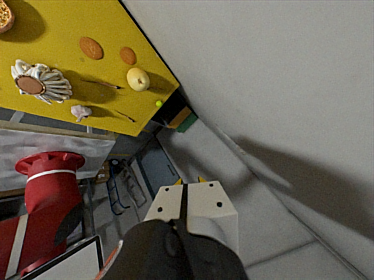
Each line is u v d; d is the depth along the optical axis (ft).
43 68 0.631
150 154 7.116
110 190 5.700
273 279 2.416
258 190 3.503
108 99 1.147
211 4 0.245
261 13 0.184
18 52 0.572
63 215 0.813
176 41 0.567
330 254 2.097
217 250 0.168
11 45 0.541
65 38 0.647
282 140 0.485
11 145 0.861
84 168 1.694
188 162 5.225
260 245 3.119
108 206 5.493
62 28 0.610
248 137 0.944
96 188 5.688
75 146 1.292
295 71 0.216
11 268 0.520
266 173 1.574
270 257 2.922
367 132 0.183
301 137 0.358
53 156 1.171
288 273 2.323
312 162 0.407
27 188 0.924
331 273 1.854
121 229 5.143
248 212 3.510
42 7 0.516
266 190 3.380
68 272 0.760
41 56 0.639
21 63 0.571
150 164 6.932
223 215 0.261
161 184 6.124
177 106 3.739
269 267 2.719
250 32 0.229
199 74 0.712
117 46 0.848
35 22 0.536
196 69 0.681
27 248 0.577
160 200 0.359
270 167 1.083
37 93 0.619
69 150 1.278
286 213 2.975
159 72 1.271
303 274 2.126
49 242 0.670
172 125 4.436
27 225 0.627
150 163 6.950
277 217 3.067
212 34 0.326
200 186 0.423
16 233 0.575
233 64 0.366
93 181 5.829
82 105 1.024
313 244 2.479
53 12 0.548
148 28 0.732
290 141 0.435
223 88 0.593
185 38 0.471
